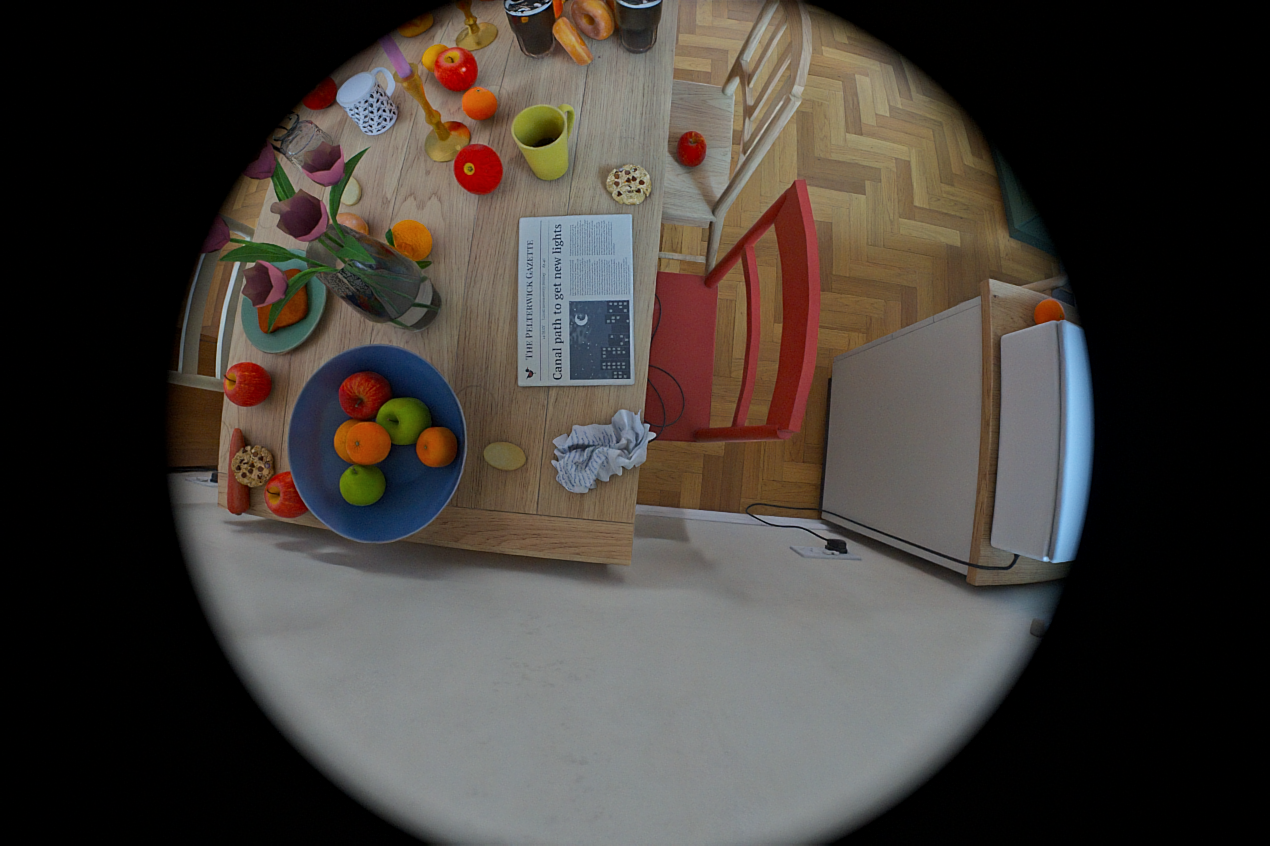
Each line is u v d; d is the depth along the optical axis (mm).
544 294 650
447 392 598
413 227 604
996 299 663
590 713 317
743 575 735
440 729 273
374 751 235
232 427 656
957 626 519
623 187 650
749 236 710
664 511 1295
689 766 263
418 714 285
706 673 394
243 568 484
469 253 663
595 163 667
